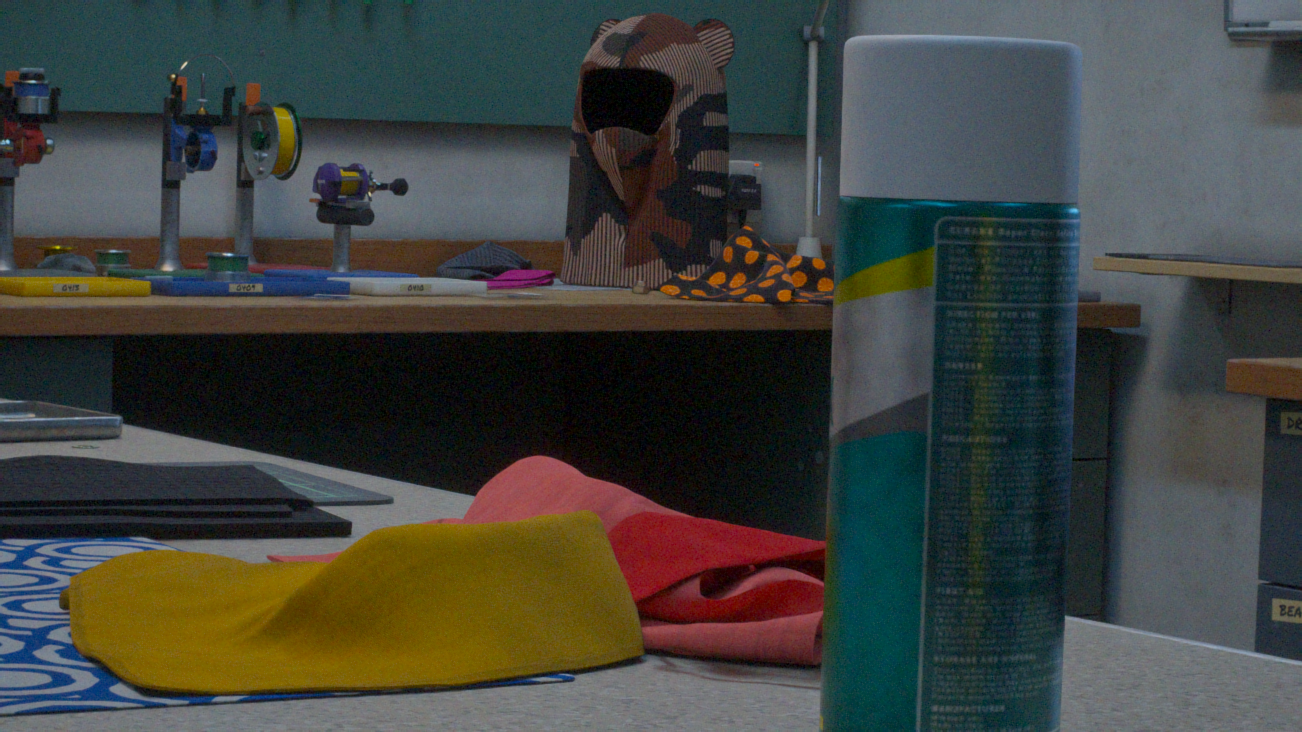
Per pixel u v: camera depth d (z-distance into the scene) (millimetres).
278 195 3882
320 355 3902
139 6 3726
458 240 4010
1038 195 762
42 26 3656
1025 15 4043
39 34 3655
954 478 760
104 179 3747
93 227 3743
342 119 3896
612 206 3801
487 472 4052
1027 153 759
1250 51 3701
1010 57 756
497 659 907
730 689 908
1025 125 758
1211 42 3756
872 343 767
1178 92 3806
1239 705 899
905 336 762
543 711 862
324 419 3912
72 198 3725
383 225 3970
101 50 3702
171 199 3515
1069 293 773
